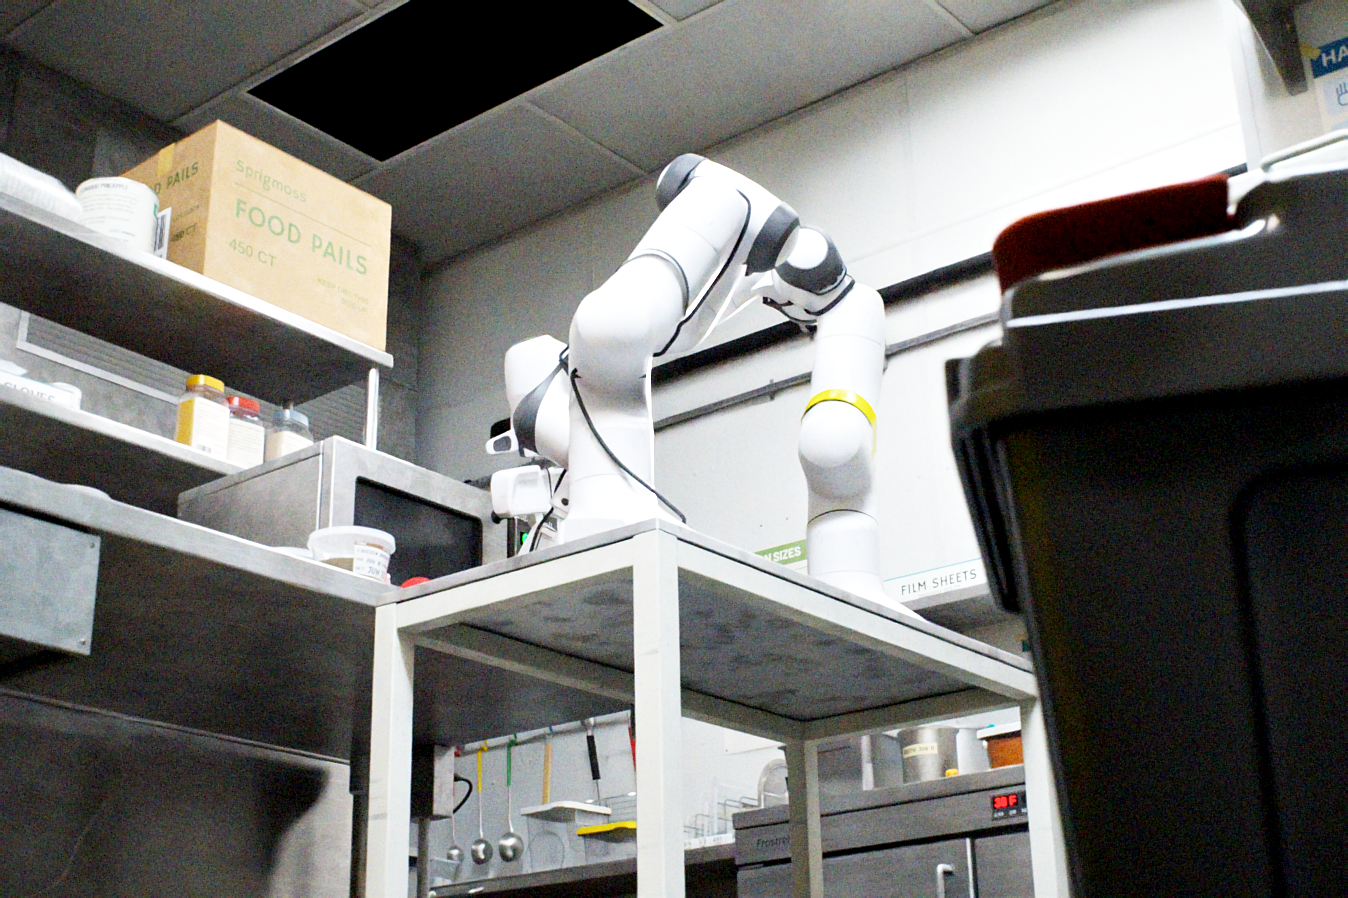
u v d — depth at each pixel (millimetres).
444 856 5698
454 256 6483
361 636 2568
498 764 5665
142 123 5527
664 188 2625
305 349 3635
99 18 5095
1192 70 4798
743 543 5303
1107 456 666
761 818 4043
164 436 5296
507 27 5184
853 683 2743
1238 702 627
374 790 2234
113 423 3145
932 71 5361
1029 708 2712
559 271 6135
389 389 6088
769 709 2885
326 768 3324
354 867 3212
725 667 2639
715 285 2529
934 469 4954
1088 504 662
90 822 2906
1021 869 3618
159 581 2318
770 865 4045
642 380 2467
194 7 5063
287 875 3190
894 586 4689
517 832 5534
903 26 5232
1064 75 5056
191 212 3486
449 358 6365
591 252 6058
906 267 5215
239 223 3502
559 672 2524
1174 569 647
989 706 2758
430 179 5979
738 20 5190
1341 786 625
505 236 6336
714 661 2606
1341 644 640
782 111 5643
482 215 6212
